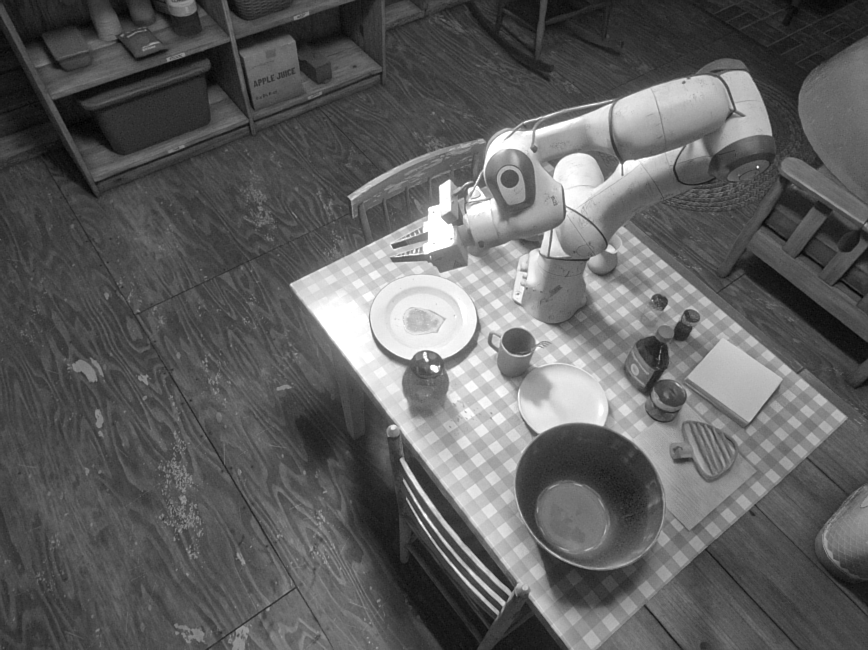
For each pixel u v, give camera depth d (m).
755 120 1.067
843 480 1.396
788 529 1.329
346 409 2.030
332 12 3.275
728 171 1.092
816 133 0.658
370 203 1.700
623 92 3.376
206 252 2.626
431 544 1.440
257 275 2.574
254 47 2.803
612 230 1.278
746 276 2.706
